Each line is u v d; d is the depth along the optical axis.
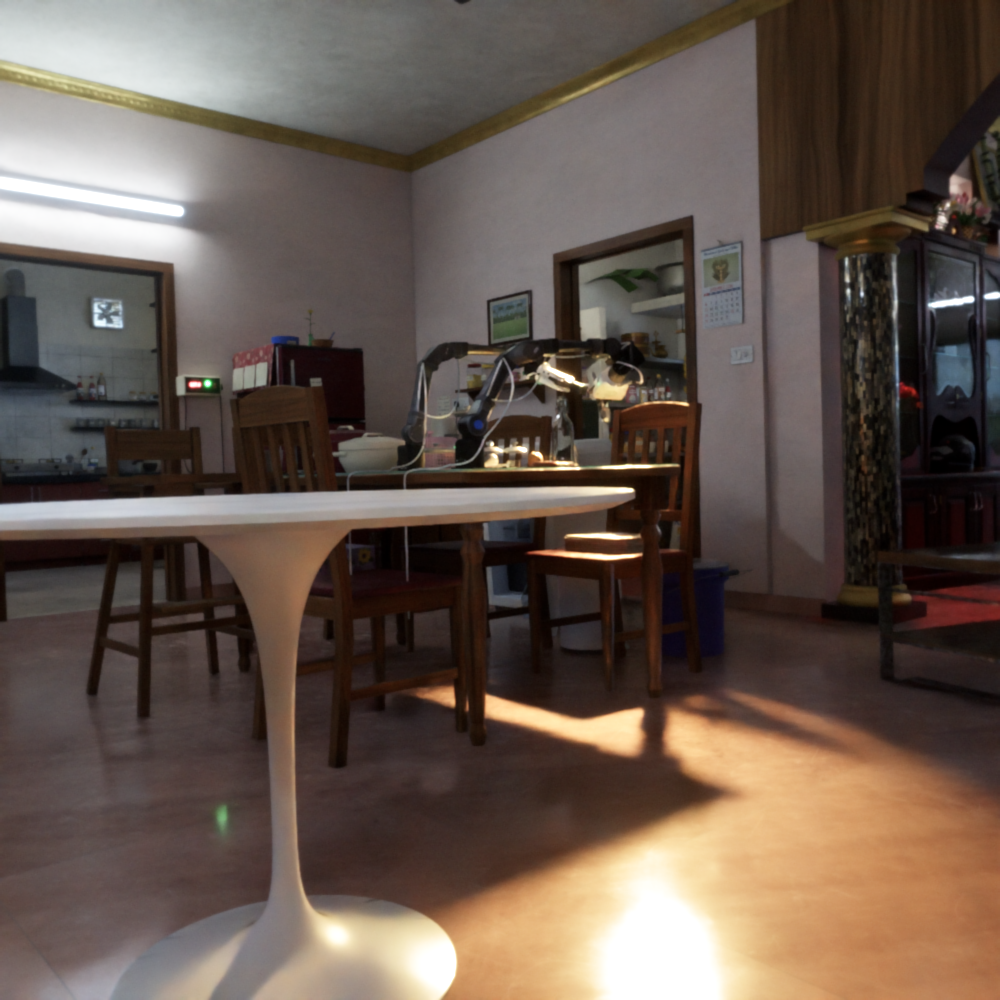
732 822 1.990
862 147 4.384
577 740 2.626
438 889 1.710
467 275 6.611
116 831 2.042
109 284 9.402
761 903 1.620
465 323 6.647
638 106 5.388
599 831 1.962
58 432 9.084
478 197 6.489
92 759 2.581
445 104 6.018
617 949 1.479
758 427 4.863
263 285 6.296
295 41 5.092
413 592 2.618
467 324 6.631
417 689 3.306
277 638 1.384
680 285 8.305
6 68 5.254
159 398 5.953
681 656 3.718
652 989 1.363
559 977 1.402
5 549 8.256
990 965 1.402
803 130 4.609
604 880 1.728
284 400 2.503
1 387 8.375
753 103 4.816
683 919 1.570
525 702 3.075
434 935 1.505
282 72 5.476
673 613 3.724
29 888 1.767
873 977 1.378
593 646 3.854
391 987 1.335
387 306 6.935
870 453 4.425
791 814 2.026
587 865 1.795
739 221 4.905
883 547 4.425
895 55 4.251
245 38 5.042
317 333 6.559
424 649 4.058
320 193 6.576
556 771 2.361
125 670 3.794
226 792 2.275
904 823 1.959
